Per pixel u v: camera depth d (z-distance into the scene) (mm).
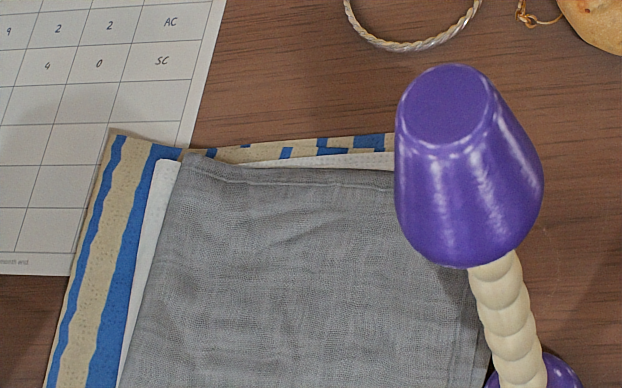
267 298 546
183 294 553
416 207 387
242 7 661
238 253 561
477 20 615
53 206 629
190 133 628
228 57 647
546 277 536
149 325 544
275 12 653
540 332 524
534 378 477
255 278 552
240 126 622
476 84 377
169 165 595
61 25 692
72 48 680
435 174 374
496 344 456
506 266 422
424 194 381
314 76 625
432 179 376
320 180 573
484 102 373
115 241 587
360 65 620
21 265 616
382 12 634
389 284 536
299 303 540
